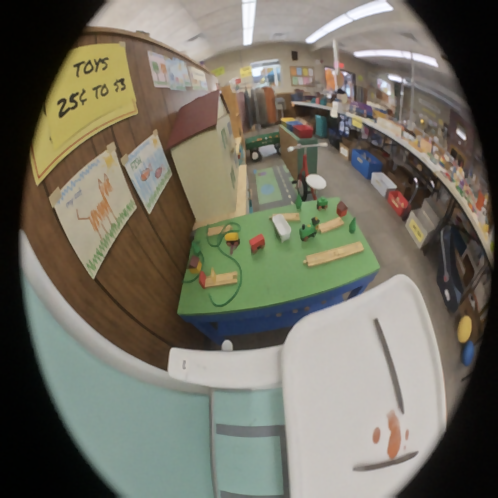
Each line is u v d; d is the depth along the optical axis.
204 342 0.765
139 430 0.062
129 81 0.231
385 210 1.225
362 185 1.584
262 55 3.220
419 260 0.732
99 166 0.199
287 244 0.605
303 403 0.110
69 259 0.104
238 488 0.091
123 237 0.322
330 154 2.335
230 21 1.354
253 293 0.503
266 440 0.168
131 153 0.341
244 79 3.762
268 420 0.195
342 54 2.733
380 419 0.059
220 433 0.181
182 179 0.699
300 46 2.899
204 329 0.624
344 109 1.768
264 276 0.536
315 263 0.508
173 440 0.098
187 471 0.076
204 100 0.636
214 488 0.090
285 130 1.734
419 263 0.717
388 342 0.111
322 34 1.723
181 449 0.099
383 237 1.028
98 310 0.182
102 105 0.146
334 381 0.115
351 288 0.483
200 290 0.548
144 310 0.376
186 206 0.804
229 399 0.232
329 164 2.062
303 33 1.997
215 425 0.194
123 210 0.321
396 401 0.059
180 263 0.678
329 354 0.135
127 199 0.339
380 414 0.063
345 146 2.047
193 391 0.212
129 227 0.353
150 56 0.297
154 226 0.498
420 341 0.080
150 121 0.433
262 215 0.752
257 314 0.509
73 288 0.107
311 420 0.095
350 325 0.147
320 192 1.610
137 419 0.069
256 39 2.438
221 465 0.131
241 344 0.822
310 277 0.493
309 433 0.086
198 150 0.621
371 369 0.104
